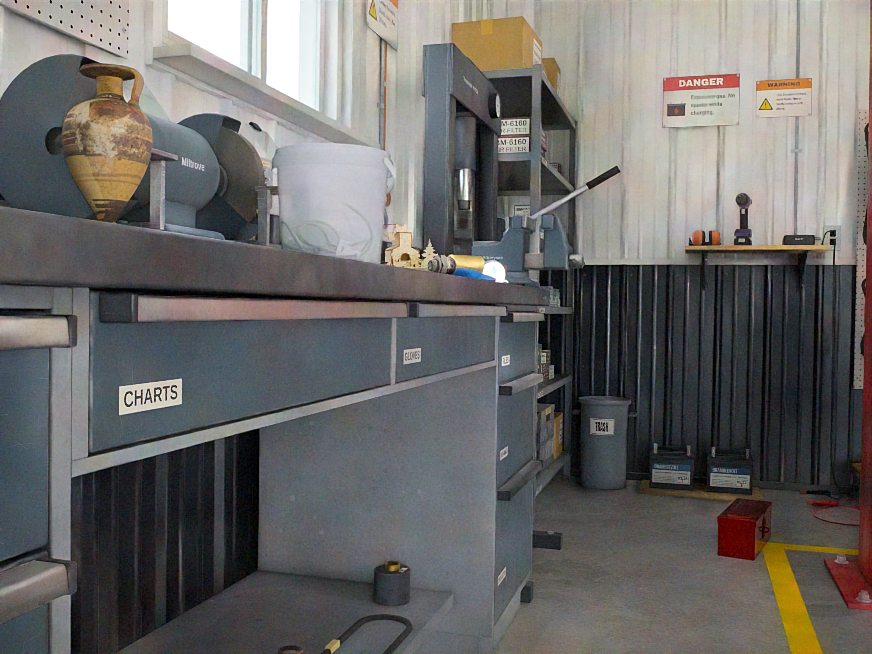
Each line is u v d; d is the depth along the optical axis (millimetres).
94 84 1174
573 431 4385
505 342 2017
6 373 553
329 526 2052
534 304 2178
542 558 2918
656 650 2132
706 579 2708
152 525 1765
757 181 4132
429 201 2532
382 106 2967
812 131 4057
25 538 571
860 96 3994
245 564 2140
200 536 1935
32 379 575
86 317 626
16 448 562
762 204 4126
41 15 1382
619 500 3831
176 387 736
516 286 1953
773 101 4086
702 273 4190
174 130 1333
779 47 4095
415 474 1988
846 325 4023
